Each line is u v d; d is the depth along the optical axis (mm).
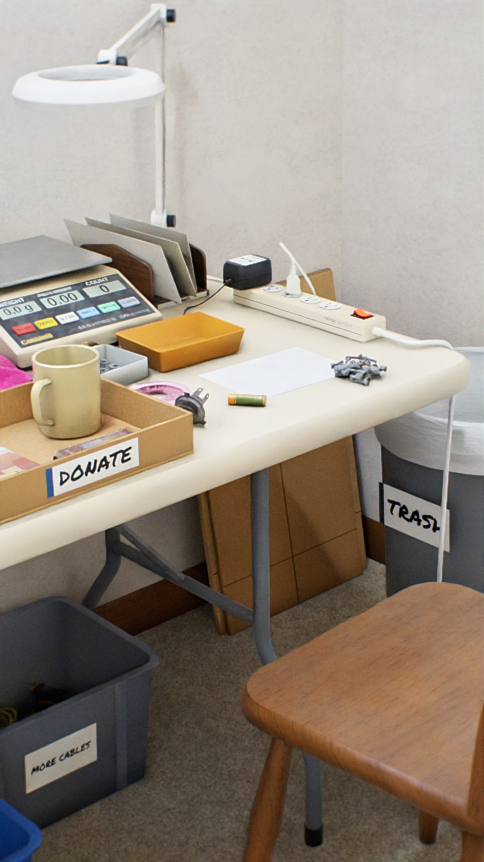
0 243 2446
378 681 1868
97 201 2555
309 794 2259
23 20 2361
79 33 2437
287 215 2866
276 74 2749
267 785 1896
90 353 1867
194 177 2684
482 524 2374
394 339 2149
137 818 2362
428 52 2693
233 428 1882
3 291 2174
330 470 2998
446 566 2425
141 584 2874
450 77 2671
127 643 2433
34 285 2199
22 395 1892
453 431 2308
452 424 2305
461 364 2089
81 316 2155
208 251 2755
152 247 2278
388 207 2867
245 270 2291
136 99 1992
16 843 1930
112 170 2558
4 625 2506
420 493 2400
